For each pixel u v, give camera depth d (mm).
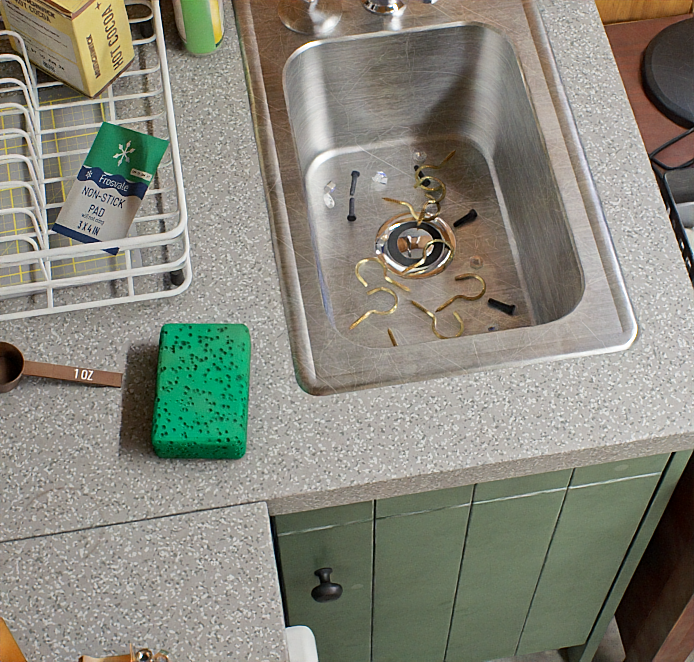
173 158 1235
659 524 1690
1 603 1159
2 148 1391
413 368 1266
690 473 1538
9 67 1447
